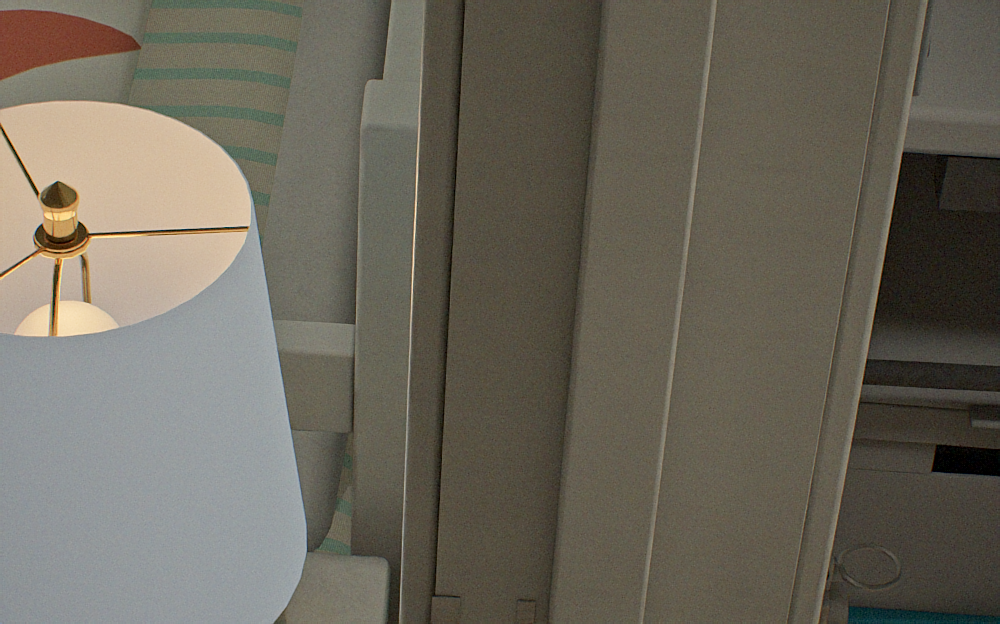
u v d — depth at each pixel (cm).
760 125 79.1
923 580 202.8
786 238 81.7
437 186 81.3
